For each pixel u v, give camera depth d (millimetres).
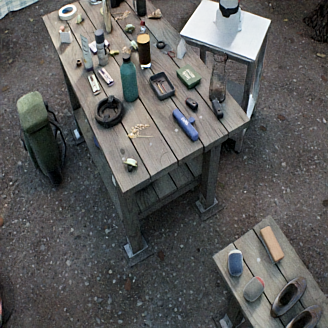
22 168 2432
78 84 1692
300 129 2546
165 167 1413
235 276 1506
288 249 1559
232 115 1550
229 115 1550
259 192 2270
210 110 1569
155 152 1453
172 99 1615
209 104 1589
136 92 1592
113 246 2098
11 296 1914
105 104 1586
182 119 1497
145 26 1934
